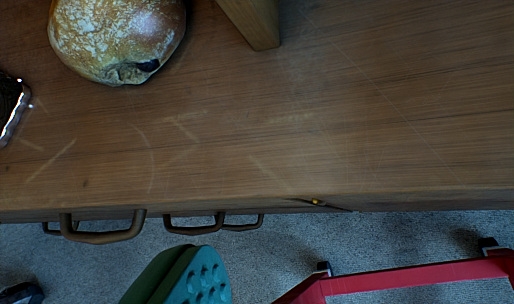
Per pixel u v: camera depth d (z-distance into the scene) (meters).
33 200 0.302
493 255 0.687
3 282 1.280
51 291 1.204
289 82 0.242
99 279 1.148
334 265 0.912
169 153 0.265
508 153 0.192
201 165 0.254
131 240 1.133
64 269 1.202
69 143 0.300
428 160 0.204
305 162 0.228
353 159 0.218
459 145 0.201
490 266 0.632
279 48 0.249
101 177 0.283
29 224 1.289
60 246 1.225
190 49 0.275
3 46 0.349
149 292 0.056
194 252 0.065
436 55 0.213
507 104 0.196
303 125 0.233
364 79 0.225
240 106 0.252
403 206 0.484
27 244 1.275
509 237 0.802
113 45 0.246
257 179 0.238
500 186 0.192
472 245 0.821
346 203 0.381
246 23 0.218
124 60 0.259
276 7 0.248
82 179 0.289
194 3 0.281
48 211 0.392
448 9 0.215
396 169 0.209
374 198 0.299
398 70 0.219
